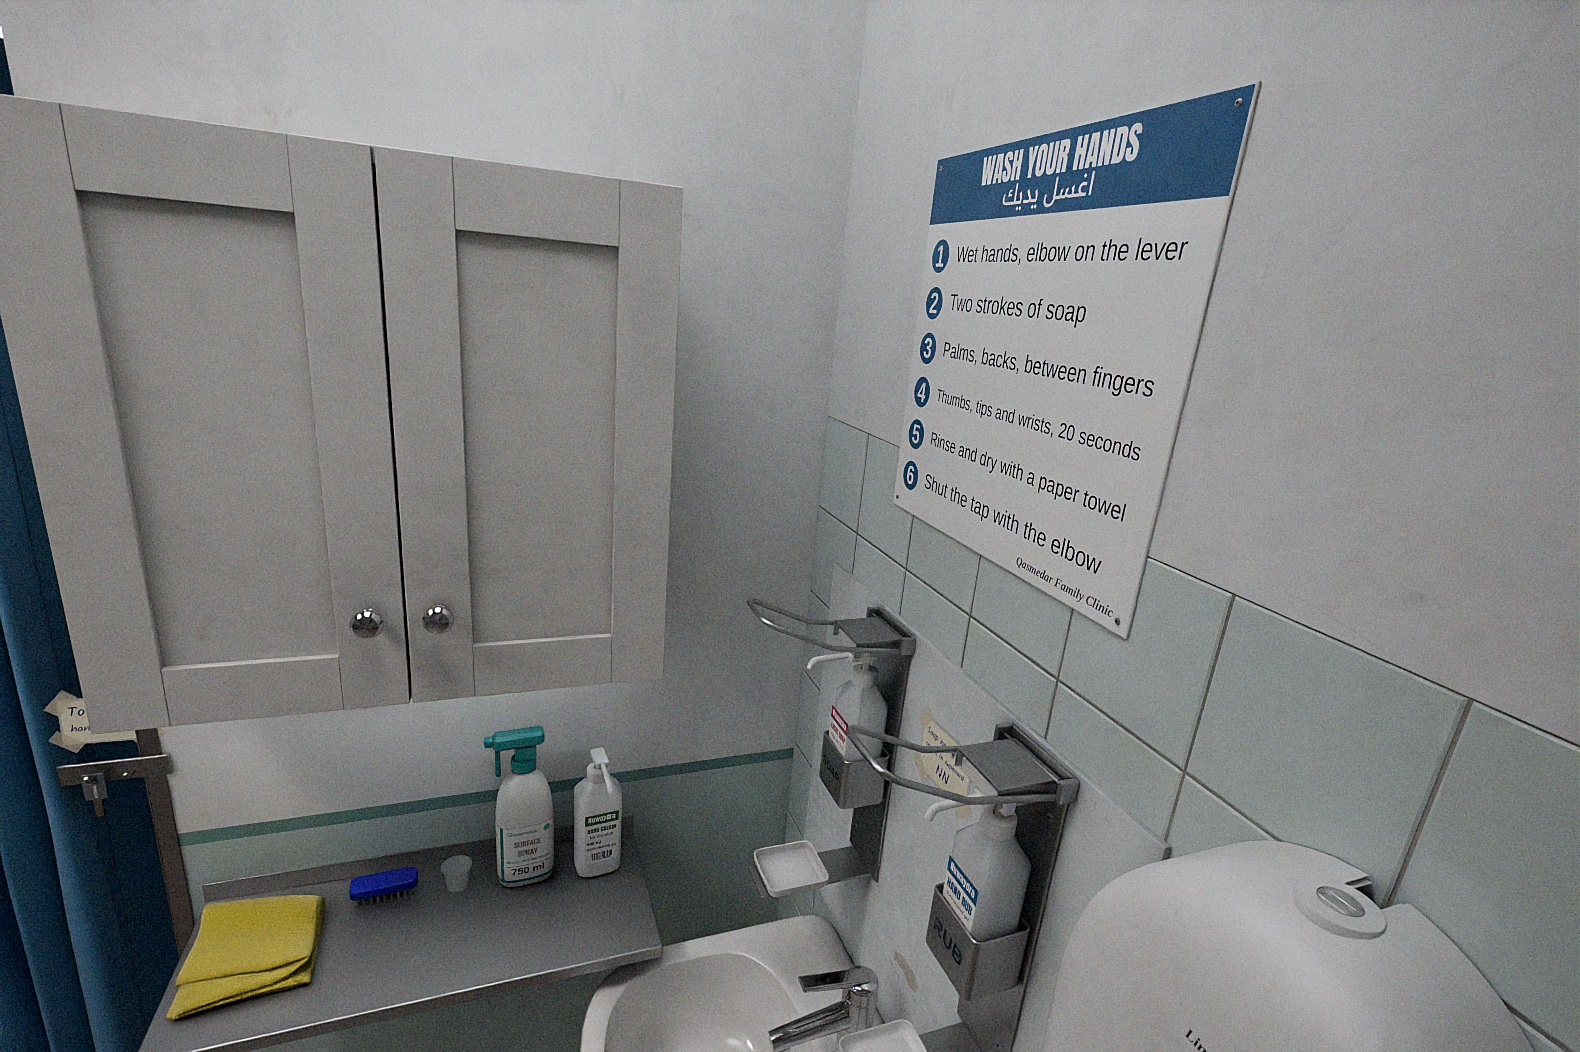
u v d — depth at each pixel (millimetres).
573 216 818
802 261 1123
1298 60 494
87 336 707
